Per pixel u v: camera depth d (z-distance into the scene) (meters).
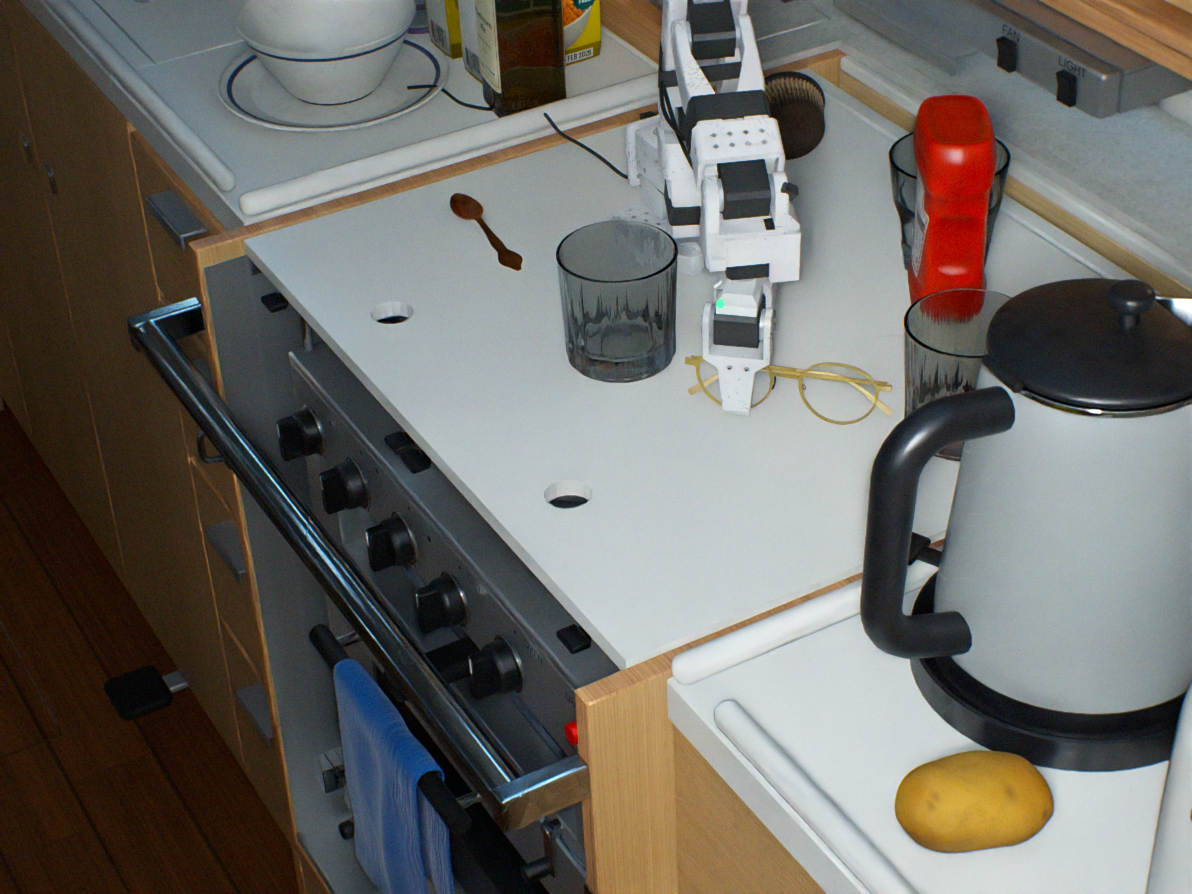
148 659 2.684
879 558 1.128
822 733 1.211
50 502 2.957
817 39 1.915
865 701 1.230
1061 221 1.695
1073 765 1.174
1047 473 1.107
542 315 1.577
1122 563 1.121
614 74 1.888
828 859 1.138
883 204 1.686
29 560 2.855
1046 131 1.759
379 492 1.612
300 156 1.790
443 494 1.546
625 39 1.933
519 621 1.433
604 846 1.307
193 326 1.706
